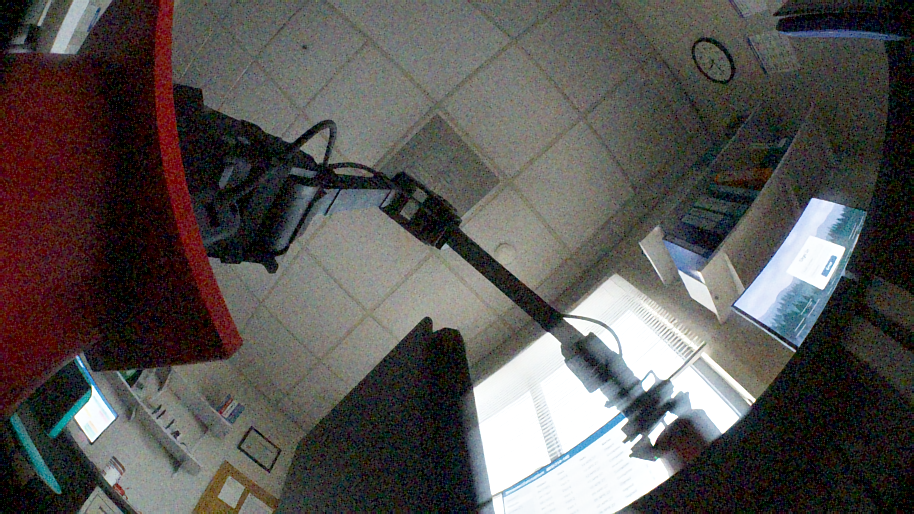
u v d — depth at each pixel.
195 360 0.079
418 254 1.915
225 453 1.518
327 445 0.339
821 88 0.600
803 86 0.709
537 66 1.635
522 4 1.515
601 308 1.552
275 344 2.082
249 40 1.495
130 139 0.058
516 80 1.653
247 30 1.470
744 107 1.228
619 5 1.492
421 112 1.697
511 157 1.774
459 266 1.940
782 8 0.236
